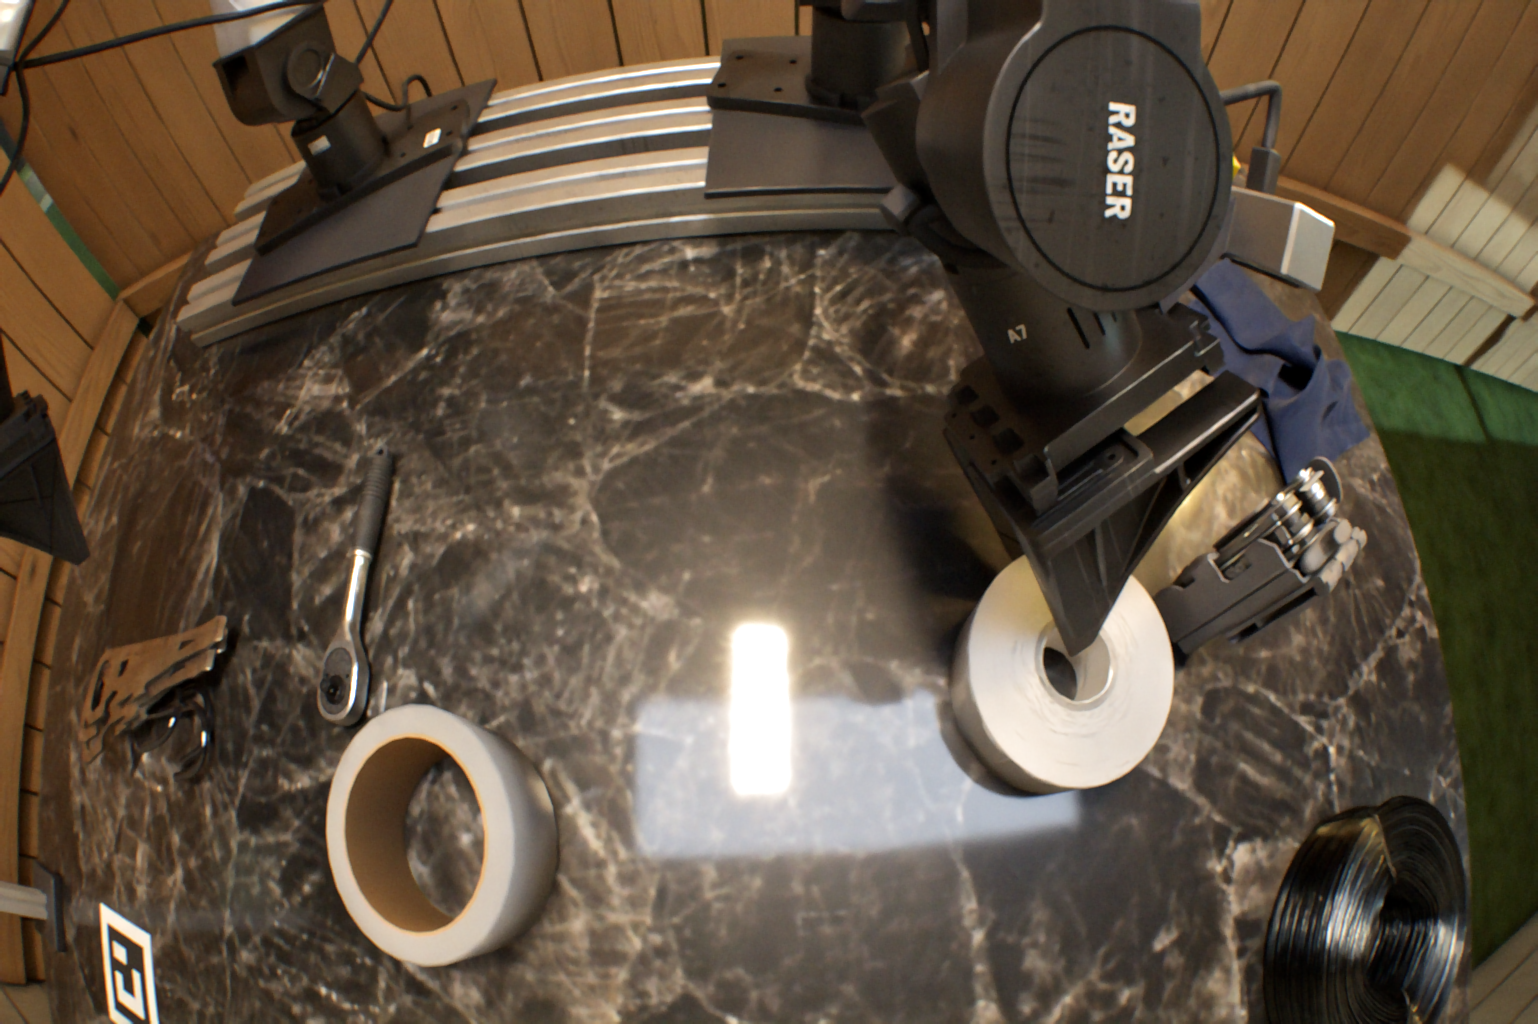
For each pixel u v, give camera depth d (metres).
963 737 0.276
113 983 0.174
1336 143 0.863
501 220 0.345
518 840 0.213
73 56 0.087
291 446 0.325
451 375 0.343
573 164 0.356
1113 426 0.190
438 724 0.223
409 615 0.288
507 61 0.788
